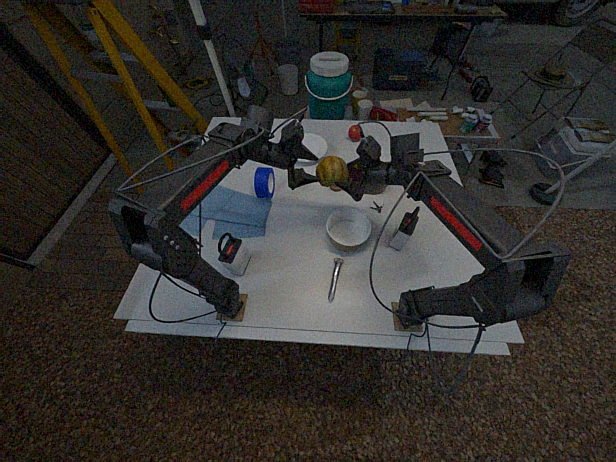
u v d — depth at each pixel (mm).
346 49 3270
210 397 1126
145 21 2305
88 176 1838
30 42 1421
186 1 4528
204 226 823
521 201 1765
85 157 1817
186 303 677
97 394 1135
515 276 264
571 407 1093
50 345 1253
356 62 3049
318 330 635
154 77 1152
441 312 431
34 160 1497
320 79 1250
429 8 1961
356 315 655
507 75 2828
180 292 695
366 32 3603
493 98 2551
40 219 1541
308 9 1935
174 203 321
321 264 740
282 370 1183
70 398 1122
